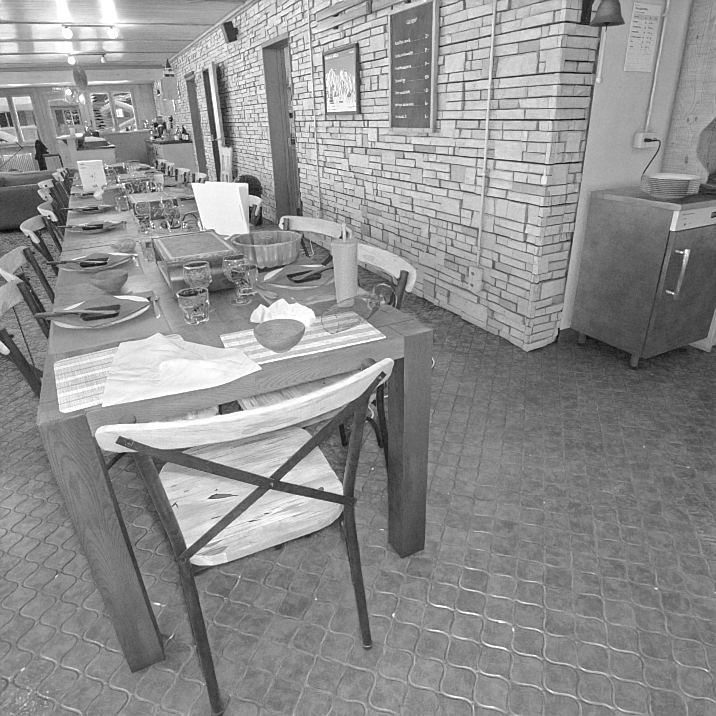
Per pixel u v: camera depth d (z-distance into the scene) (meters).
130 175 4.153
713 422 2.217
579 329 2.910
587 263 2.757
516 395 2.489
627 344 2.644
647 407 2.350
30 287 1.519
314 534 1.706
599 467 1.970
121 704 1.208
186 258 1.585
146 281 1.765
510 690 1.217
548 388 2.540
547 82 2.361
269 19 5.265
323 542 1.673
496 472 1.967
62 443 0.978
